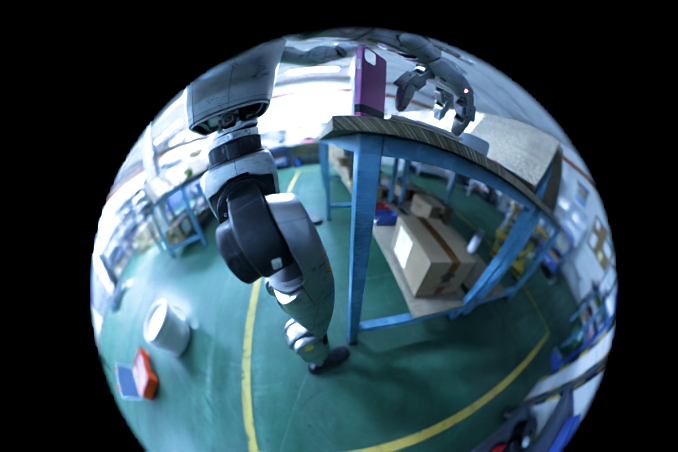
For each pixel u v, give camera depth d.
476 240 0.913
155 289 0.853
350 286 0.433
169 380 0.441
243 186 0.146
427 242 0.650
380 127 0.129
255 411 0.513
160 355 0.511
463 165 0.193
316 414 0.549
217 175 0.117
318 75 1.432
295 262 0.232
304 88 1.878
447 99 0.099
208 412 0.433
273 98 1.887
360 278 0.396
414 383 0.646
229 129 0.093
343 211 1.617
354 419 0.545
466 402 0.557
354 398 0.605
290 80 1.341
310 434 0.487
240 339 0.726
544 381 0.415
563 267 1.415
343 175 2.121
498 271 0.577
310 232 0.169
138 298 0.728
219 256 1.145
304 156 3.898
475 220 1.913
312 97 2.236
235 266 0.141
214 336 0.709
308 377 0.652
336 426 0.521
